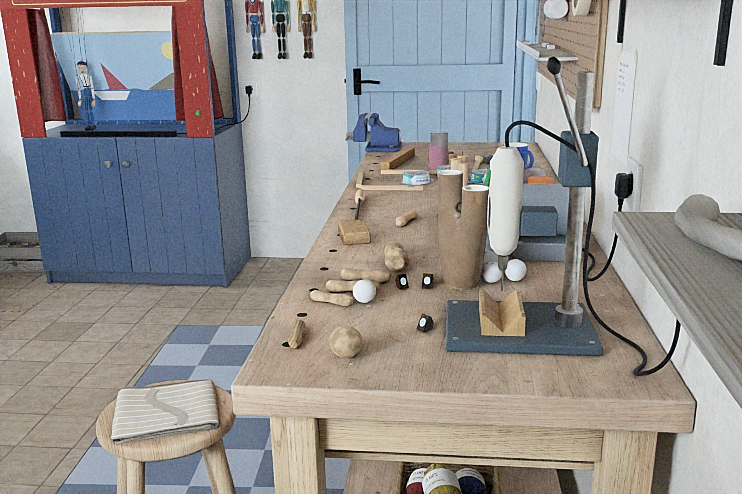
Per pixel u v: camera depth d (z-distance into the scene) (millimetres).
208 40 3599
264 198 4237
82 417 2670
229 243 3921
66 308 3659
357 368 1109
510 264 1429
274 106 4064
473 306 1286
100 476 2318
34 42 3624
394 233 1763
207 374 2953
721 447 912
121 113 4085
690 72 1052
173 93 3962
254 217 4279
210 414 1499
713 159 955
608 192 1580
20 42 3573
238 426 2580
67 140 3704
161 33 3716
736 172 878
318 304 1350
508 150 1122
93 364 3071
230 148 3912
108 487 2264
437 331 1229
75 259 3907
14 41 3575
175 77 3646
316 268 1537
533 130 2957
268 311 3572
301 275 1498
